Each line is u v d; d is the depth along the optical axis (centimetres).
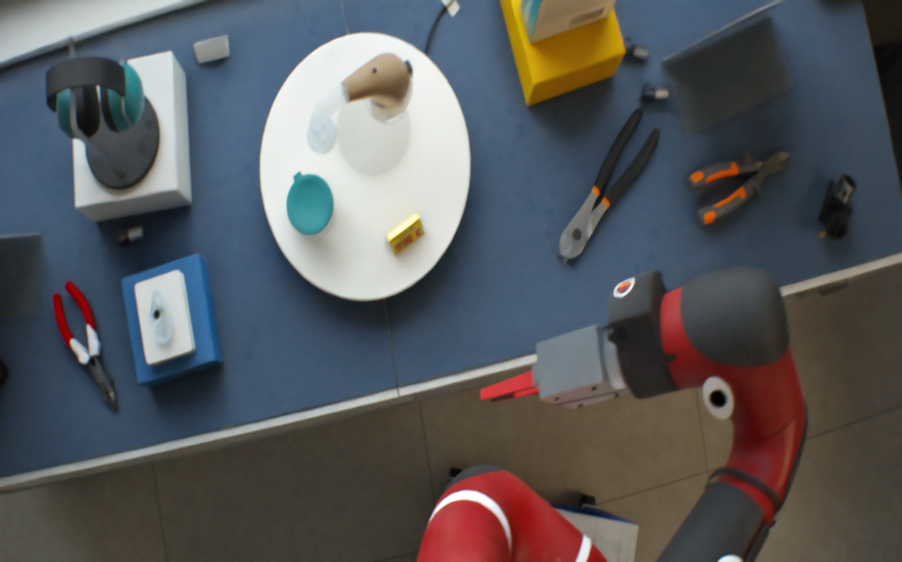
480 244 153.5
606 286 153.4
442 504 118.4
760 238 154.8
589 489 210.0
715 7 158.2
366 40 150.5
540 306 152.9
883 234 155.4
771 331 96.5
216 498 207.8
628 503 209.9
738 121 156.4
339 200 148.2
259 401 150.4
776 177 155.8
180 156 146.6
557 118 155.6
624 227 154.3
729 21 158.0
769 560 209.4
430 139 149.4
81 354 148.6
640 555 208.9
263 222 153.0
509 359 152.4
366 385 151.1
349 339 151.7
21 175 152.7
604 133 155.6
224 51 154.2
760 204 155.3
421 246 147.8
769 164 154.7
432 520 115.2
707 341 98.3
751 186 153.3
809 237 155.0
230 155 153.8
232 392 150.5
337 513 208.2
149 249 152.1
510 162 154.8
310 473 208.8
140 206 148.1
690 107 156.4
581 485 210.0
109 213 148.6
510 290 153.0
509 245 153.6
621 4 157.7
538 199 154.4
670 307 102.2
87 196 142.6
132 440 149.3
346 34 156.1
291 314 151.8
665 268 153.9
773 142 156.3
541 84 146.6
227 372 150.7
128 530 206.5
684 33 157.6
